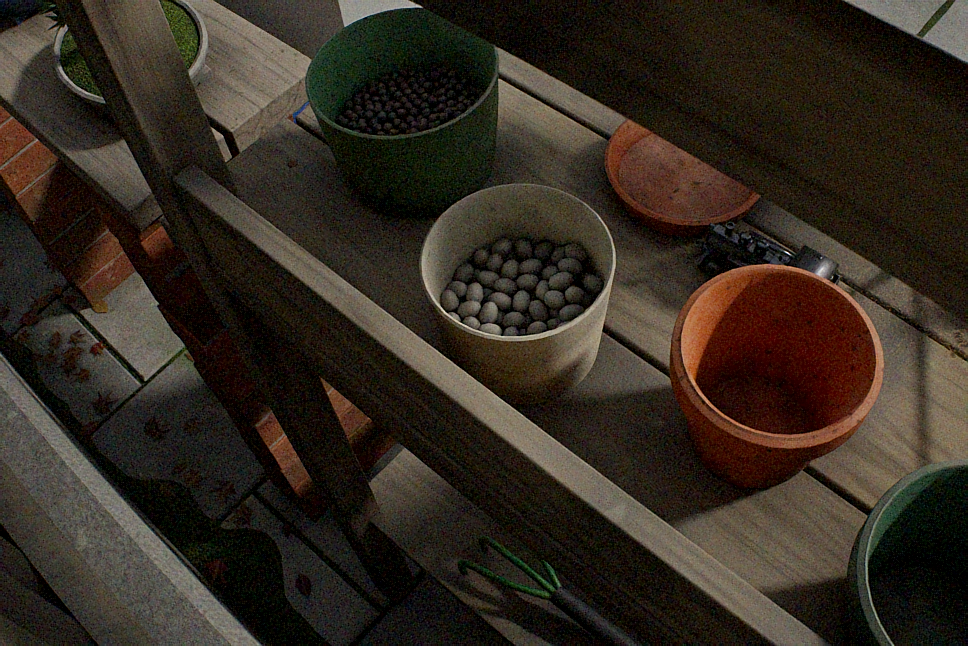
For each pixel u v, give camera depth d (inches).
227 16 35.21
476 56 26.96
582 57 9.87
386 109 27.33
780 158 8.84
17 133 54.93
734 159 9.32
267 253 22.55
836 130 8.08
